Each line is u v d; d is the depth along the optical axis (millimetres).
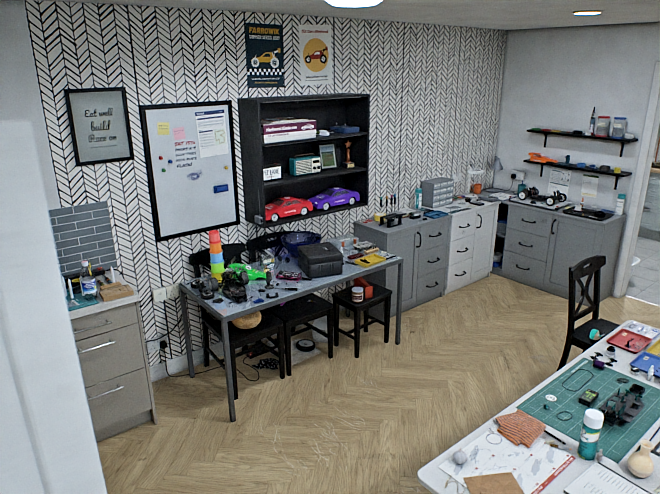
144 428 3076
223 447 2919
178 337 3596
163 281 3414
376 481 2668
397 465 2775
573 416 2024
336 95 3601
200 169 3363
